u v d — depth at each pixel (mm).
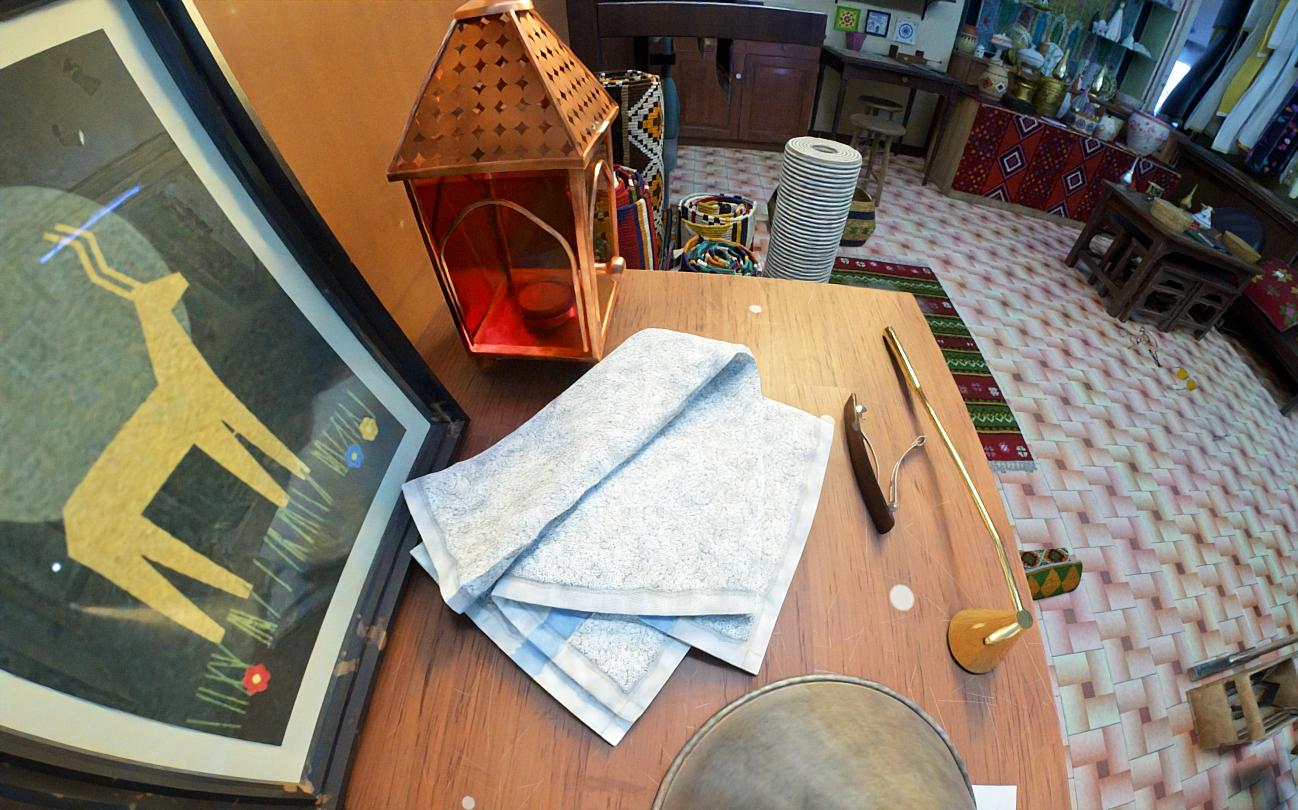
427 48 284
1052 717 152
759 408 254
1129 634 773
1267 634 640
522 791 154
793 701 164
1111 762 591
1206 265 1428
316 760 140
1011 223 2274
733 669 189
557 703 180
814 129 2956
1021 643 180
